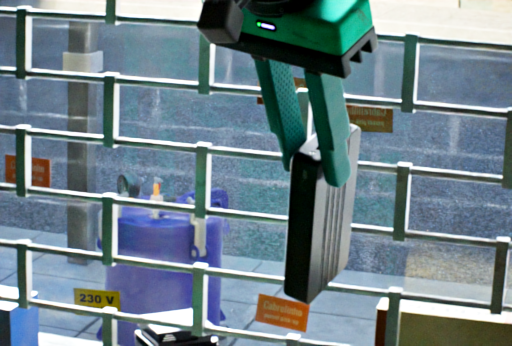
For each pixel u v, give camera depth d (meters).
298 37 0.890
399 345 1.263
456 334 1.244
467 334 1.241
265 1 0.880
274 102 0.973
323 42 0.876
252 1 0.884
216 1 0.827
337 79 0.940
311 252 1.031
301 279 1.052
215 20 0.825
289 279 1.060
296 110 0.995
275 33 0.903
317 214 1.013
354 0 0.881
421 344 1.257
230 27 0.827
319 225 1.026
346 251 1.102
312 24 0.872
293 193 1.008
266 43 0.917
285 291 1.070
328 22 0.865
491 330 1.234
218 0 0.832
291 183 1.004
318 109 0.944
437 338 1.251
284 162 1.013
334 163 0.978
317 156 0.987
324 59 0.888
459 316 1.243
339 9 0.875
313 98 0.940
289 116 0.988
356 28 0.881
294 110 0.992
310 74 0.924
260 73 0.961
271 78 0.957
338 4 0.881
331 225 1.050
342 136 0.968
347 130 0.972
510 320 1.234
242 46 0.937
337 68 0.885
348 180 1.046
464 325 1.240
